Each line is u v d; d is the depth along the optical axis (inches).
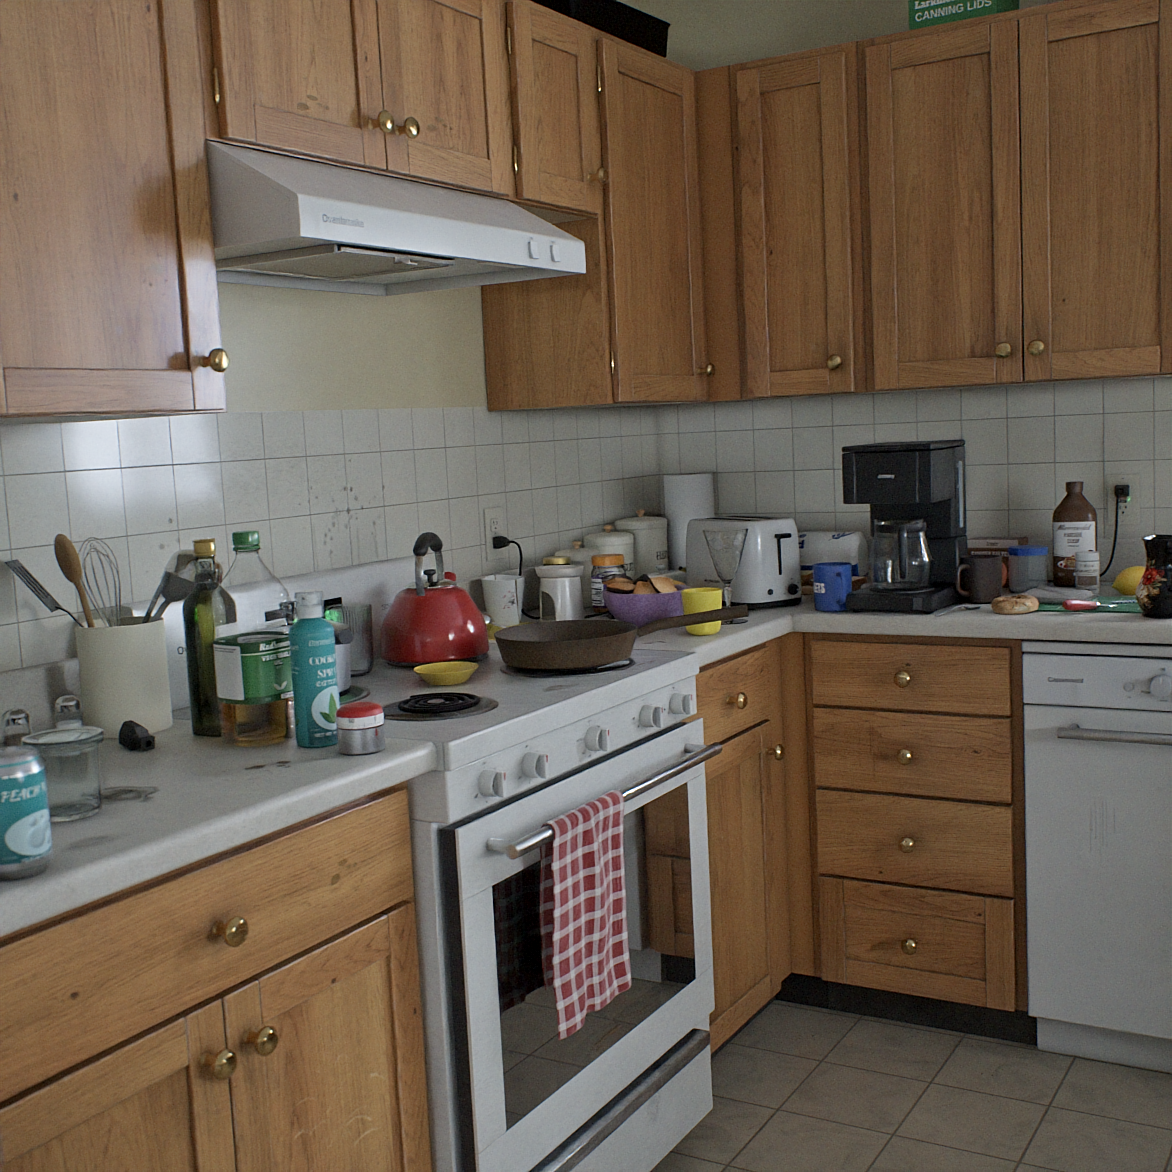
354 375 107.15
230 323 96.02
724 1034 109.70
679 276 125.81
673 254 124.75
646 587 112.06
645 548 136.07
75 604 85.35
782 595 120.68
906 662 113.54
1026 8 113.92
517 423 126.34
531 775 80.88
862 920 118.56
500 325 120.41
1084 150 112.57
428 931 76.78
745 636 108.60
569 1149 84.50
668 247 123.92
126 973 58.93
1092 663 105.73
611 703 89.21
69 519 84.88
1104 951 108.07
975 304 118.40
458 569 119.00
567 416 133.64
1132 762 105.29
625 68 116.33
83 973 57.04
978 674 110.68
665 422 148.70
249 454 97.73
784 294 126.87
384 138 89.82
